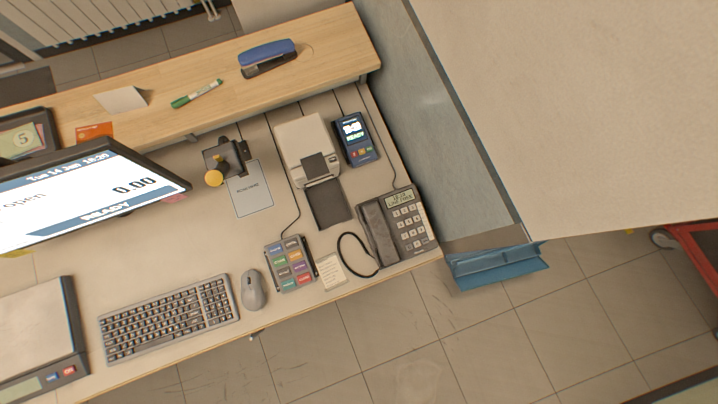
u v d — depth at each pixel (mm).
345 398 1642
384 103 971
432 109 681
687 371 1687
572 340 1710
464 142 604
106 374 819
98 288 863
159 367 826
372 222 819
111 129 761
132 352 812
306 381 1658
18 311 813
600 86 318
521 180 485
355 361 1680
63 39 1868
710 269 1588
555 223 448
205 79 792
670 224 1720
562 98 364
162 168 668
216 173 612
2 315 811
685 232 1624
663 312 1745
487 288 1763
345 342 1699
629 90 295
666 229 1712
